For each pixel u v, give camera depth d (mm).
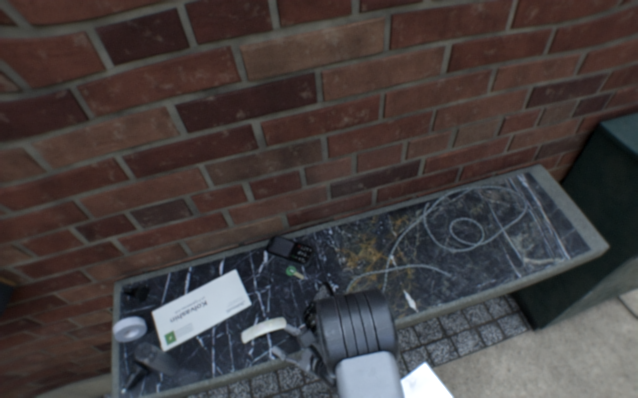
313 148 746
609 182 992
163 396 724
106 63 498
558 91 833
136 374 726
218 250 936
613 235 1022
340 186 874
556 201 973
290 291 854
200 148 664
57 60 468
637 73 869
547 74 777
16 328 942
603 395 1418
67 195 653
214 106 605
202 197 765
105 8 438
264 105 632
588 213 1105
